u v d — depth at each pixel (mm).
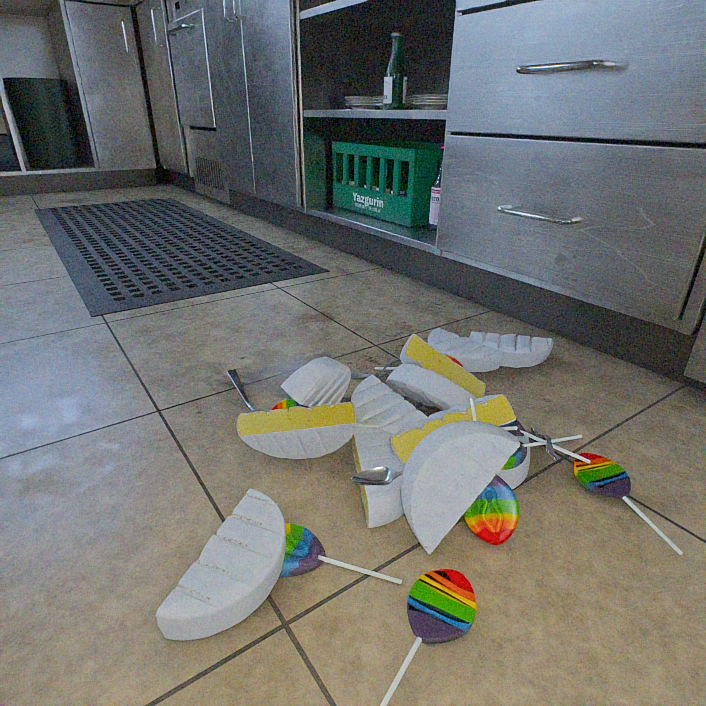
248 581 404
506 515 493
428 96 1183
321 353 881
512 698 364
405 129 1659
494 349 817
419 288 1210
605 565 471
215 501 545
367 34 1456
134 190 2676
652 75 658
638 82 674
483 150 915
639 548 490
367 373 815
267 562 416
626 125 700
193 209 2146
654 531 510
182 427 673
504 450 476
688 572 464
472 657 391
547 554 482
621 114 702
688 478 584
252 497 488
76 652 393
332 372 602
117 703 359
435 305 1104
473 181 953
